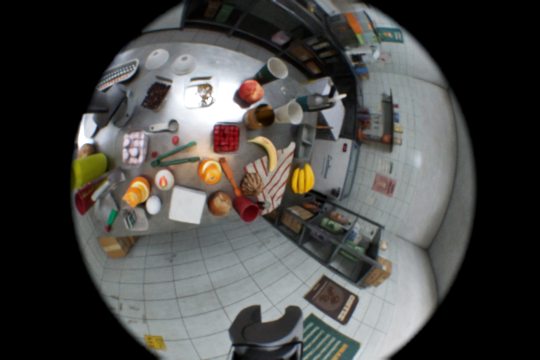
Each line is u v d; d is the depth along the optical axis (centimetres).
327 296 54.8
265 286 64.3
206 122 31.6
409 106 66.2
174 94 20.2
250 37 66.9
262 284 65.6
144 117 16.2
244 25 41.7
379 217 145.8
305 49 80.7
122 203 16.3
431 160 56.6
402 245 89.1
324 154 169.5
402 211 109.8
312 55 90.8
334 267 81.8
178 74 17.1
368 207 163.7
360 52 51.0
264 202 55.8
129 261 30.4
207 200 40.8
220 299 47.2
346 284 62.0
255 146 47.1
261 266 81.8
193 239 91.5
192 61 16.2
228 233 113.6
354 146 142.4
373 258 57.9
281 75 30.8
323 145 168.5
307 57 97.9
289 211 115.9
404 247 83.8
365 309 34.3
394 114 89.6
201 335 18.3
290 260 91.1
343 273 73.7
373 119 132.9
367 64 82.3
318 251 103.0
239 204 44.4
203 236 99.7
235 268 75.2
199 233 102.0
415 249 69.7
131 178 18.4
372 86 109.5
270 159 50.6
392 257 75.7
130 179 18.2
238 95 34.4
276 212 141.4
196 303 37.8
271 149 47.8
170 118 23.0
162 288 34.0
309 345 20.6
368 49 39.2
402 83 55.5
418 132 68.3
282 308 48.2
